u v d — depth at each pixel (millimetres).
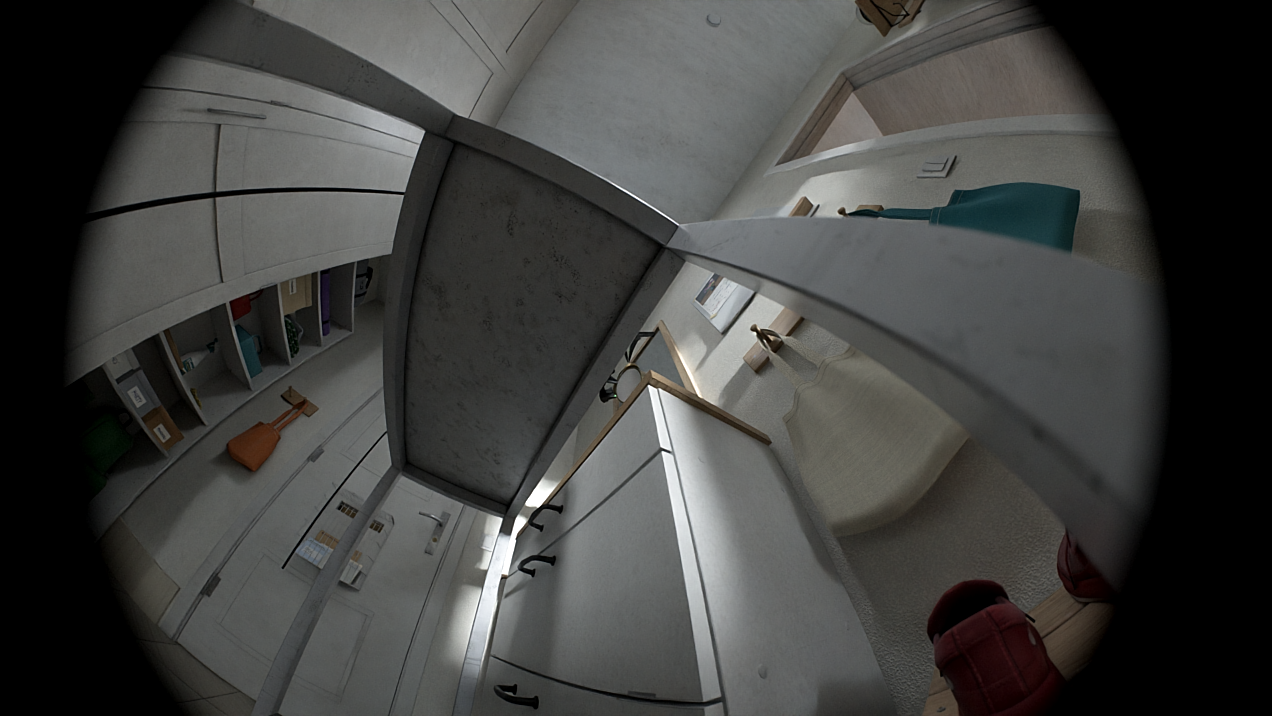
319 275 892
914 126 572
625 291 361
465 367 421
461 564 914
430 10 314
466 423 492
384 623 522
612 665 154
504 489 620
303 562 462
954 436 164
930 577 142
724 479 305
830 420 346
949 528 152
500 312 371
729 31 858
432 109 165
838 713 72
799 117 963
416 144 800
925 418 206
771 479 382
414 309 360
